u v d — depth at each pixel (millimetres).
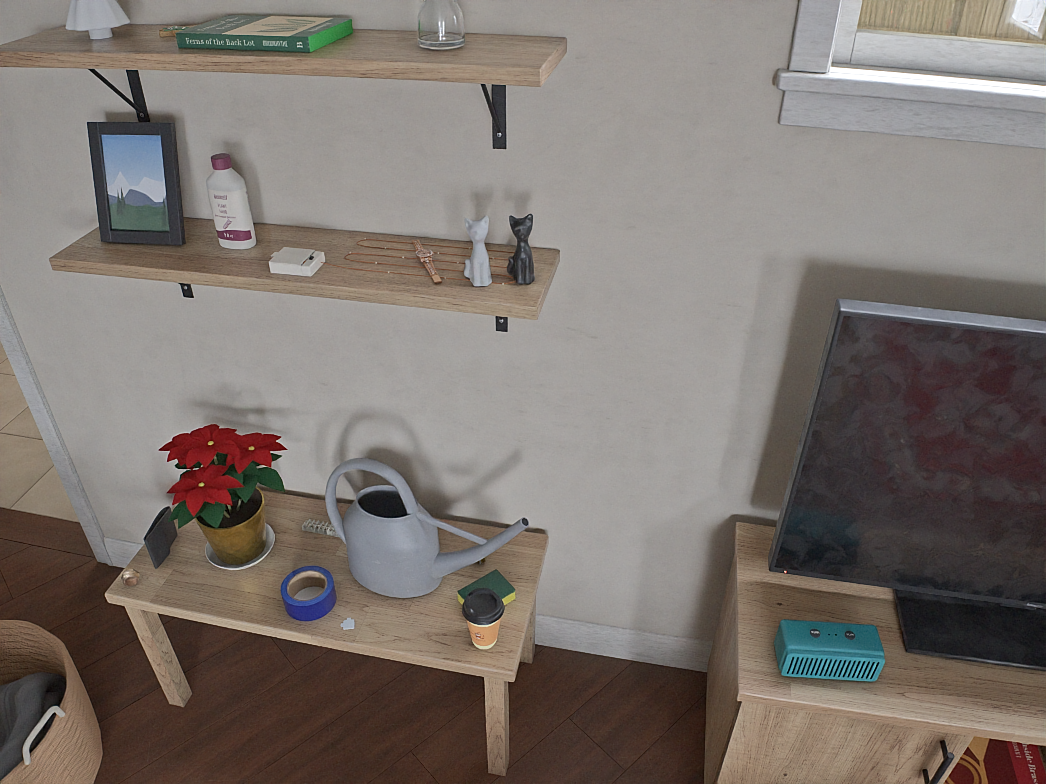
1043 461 1199
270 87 1335
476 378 1604
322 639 1548
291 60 1077
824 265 1321
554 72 1230
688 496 1670
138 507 2076
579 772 1750
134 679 1927
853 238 1284
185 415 1837
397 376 1642
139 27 1285
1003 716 1261
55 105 1435
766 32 1135
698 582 1812
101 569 2224
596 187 1325
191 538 1763
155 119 1412
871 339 1143
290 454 1839
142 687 1909
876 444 1244
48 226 1601
